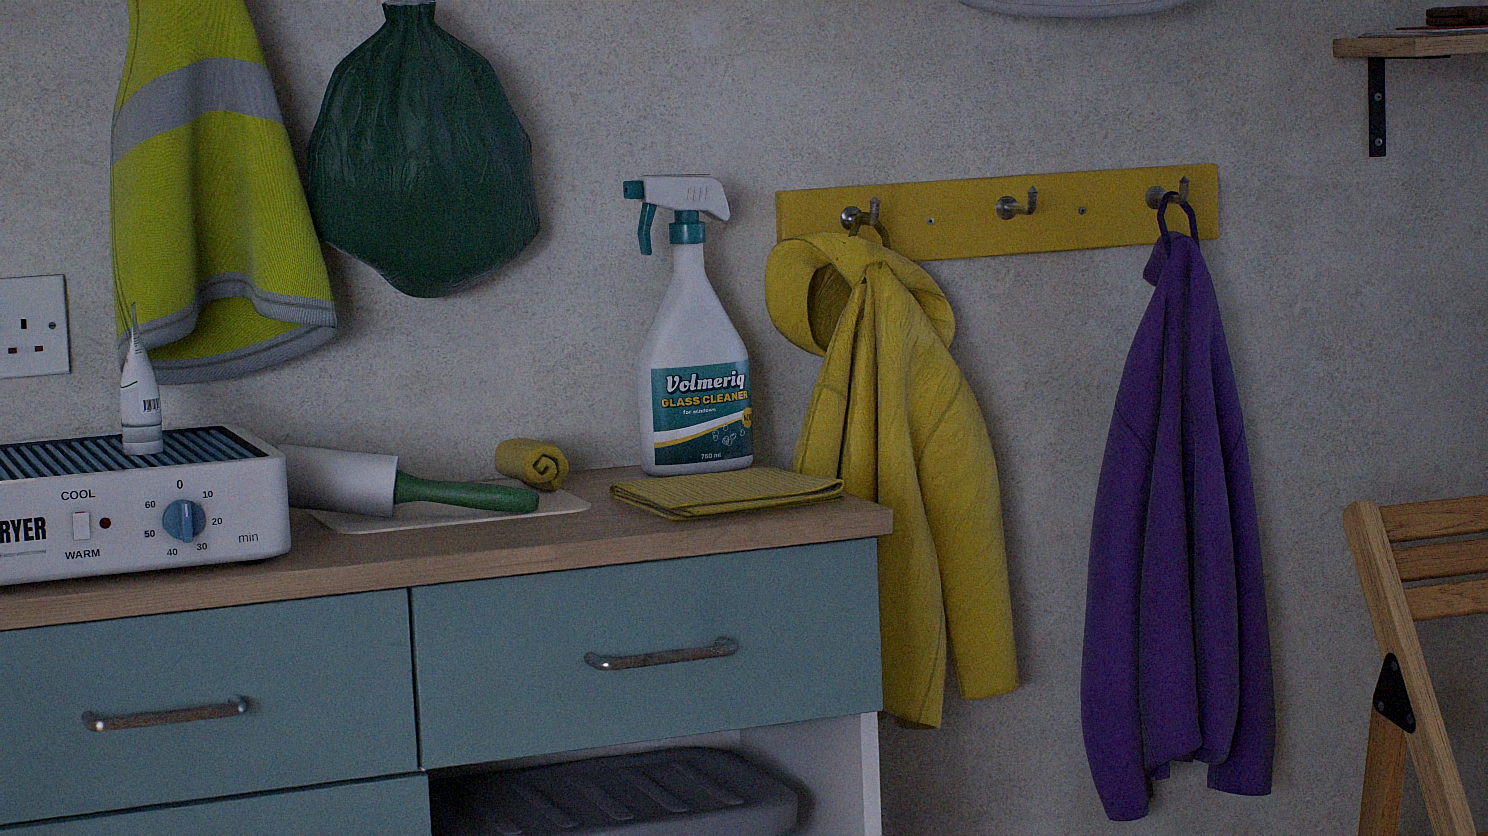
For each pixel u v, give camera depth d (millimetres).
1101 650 2872
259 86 2502
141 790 2272
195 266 2527
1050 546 2910
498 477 2707
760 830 2504
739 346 2676
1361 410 3014
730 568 2419
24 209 2535
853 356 2749
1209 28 2905
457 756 2357
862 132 2792
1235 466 2885
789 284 2713
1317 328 2985
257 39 2507
